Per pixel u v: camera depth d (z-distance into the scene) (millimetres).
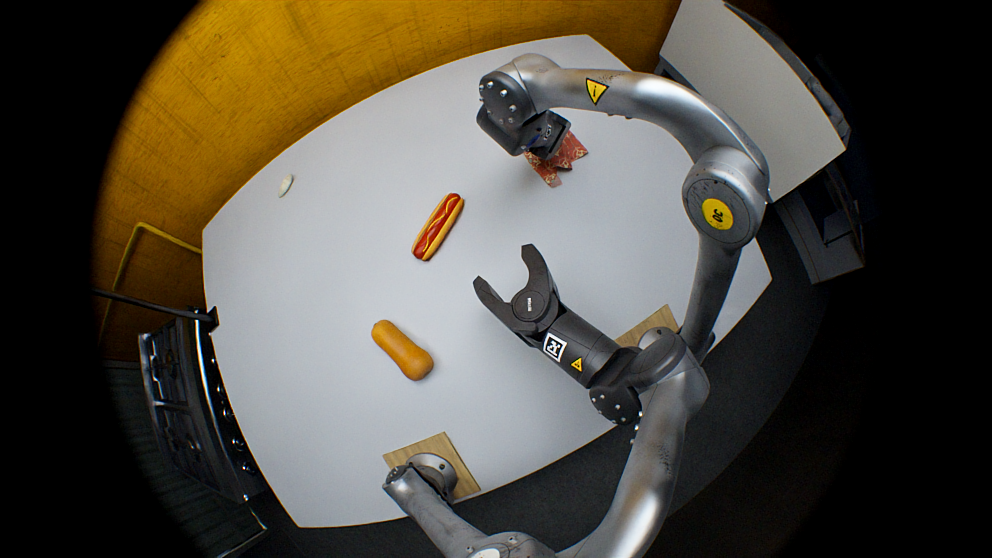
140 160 205
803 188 1623
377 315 546
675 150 612
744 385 1315
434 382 521
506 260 562
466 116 633
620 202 582
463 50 716
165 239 509
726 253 175
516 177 596
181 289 773
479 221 578
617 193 587
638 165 601
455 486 462
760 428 1227
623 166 600
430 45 646
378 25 492
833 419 489
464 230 575
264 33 288
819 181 1673
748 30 333
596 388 290
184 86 203
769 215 1544
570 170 598
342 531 1180
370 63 609
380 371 525
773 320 1385
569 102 212
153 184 312
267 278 567
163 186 364
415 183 599
